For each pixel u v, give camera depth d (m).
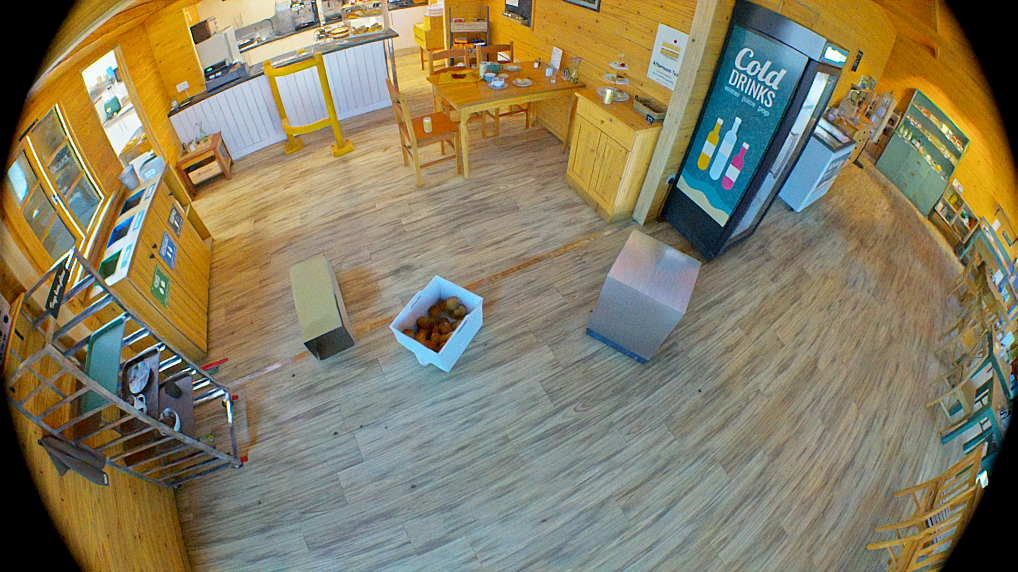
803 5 1.637
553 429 1.796
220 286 2.259
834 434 1.680
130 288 1.250
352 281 2.343
